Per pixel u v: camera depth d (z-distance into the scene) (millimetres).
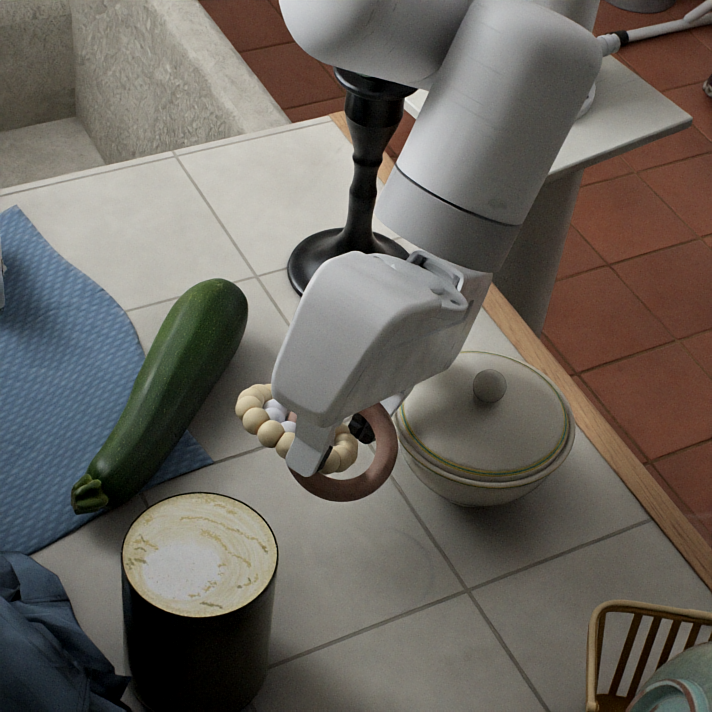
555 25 712
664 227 2588
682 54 3002
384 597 856
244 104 1260
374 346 701
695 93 2904
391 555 879
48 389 944
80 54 1630
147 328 995
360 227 1013
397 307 706
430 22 741
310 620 839
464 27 733
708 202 2653
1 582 756
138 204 1087
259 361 983
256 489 904
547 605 864
